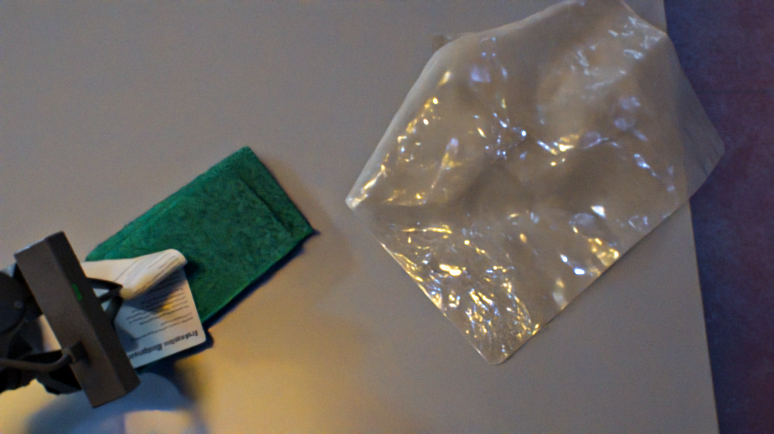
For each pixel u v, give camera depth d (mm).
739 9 2019
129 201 959
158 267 883
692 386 897
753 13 2016
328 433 892
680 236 938
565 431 888
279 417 897
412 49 1000
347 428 892
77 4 1022
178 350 896
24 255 726
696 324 913
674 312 917
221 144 974
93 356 731
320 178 962
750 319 1834
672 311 917
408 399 899
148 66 1000
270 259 921
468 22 1008
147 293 912
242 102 987
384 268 935
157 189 962
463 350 911
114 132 980
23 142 979
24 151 976
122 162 971
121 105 989
